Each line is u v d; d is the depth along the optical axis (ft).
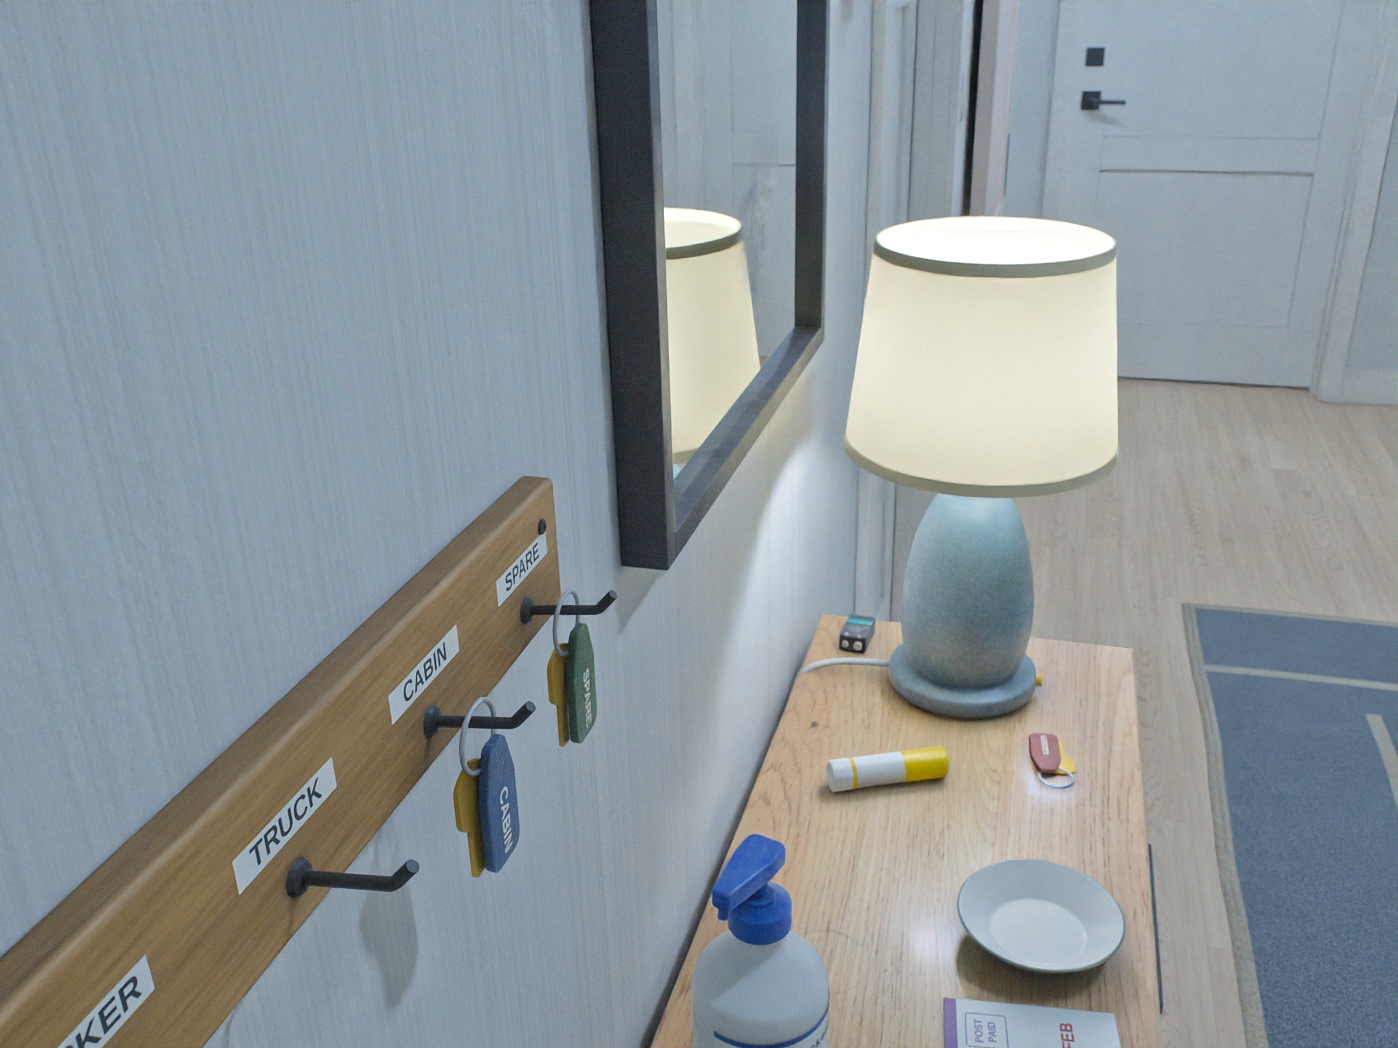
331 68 1.219
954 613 3.456
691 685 2.789
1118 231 14.407
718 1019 2.065
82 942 0.923
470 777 1.426
